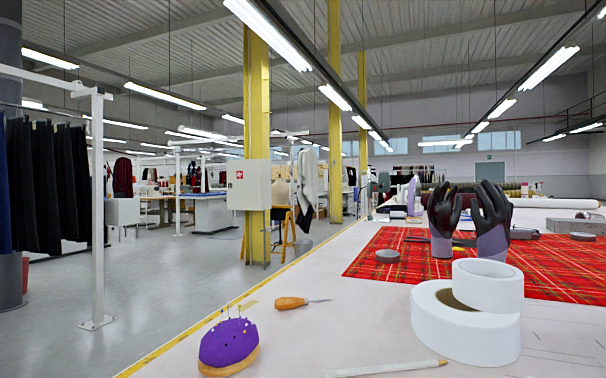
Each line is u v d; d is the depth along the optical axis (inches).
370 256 31.10
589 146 492.92
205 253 154.32
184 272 122.25
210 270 124.57
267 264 130.58
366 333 15.59
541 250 32.76
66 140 79.71
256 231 132.44
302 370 12.61
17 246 71.19
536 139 523.05
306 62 136.00
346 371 12.19
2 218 65.90
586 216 45.96
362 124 282.57
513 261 28.56
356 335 15.40
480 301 14.25
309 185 154.64
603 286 21.74
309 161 155.04
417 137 598.76
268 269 124.99
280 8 141.49
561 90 509.88
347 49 384.84
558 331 15.56
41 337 71.86
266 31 107.41
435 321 13.79
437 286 17.48
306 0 293.79
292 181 173.11
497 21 320.91
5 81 87.85
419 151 597.17
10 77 88.69
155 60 428.18
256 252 132.38
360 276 24.66
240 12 94.09
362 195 228.67
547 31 361.89
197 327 16.42
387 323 16.65
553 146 513.72
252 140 133.50
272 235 203.17
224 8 298.50
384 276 24.59
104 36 356.58
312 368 12.74
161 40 368.12
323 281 23.71
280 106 700.84
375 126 453.89
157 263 136.35
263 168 120.16
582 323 16.36
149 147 608.94
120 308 87.92
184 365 13.06
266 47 132.57
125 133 559.78
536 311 17.92
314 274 25.50
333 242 38.57
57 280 114.08
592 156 484.75
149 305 89.82
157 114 628.65
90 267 131.18
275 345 14.56
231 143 434.52
